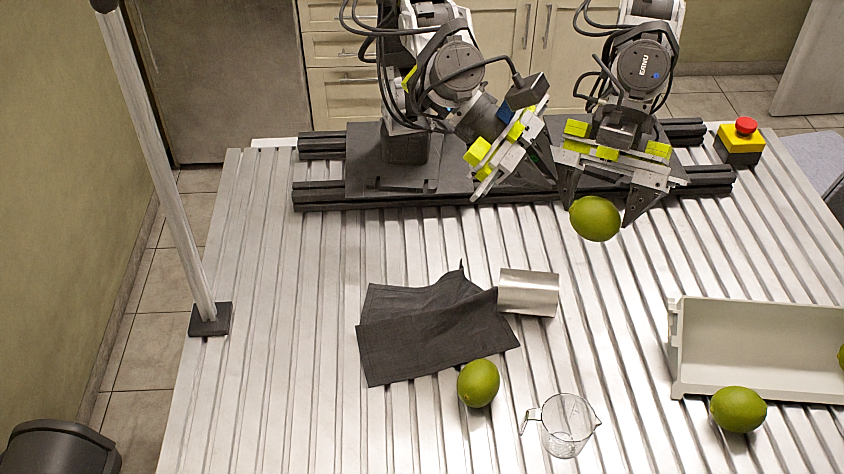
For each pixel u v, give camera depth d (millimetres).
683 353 1029
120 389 2058
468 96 819
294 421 952
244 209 1261
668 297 1018
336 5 2378
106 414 1997
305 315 1085
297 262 1167
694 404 972
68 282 1896
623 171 928
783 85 2962
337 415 973
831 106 3056
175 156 2730
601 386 1007
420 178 1236
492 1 2391
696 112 3098
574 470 914
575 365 1032
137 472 1870
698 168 1285
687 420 967
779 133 2987
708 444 928
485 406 984
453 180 1248
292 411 965
